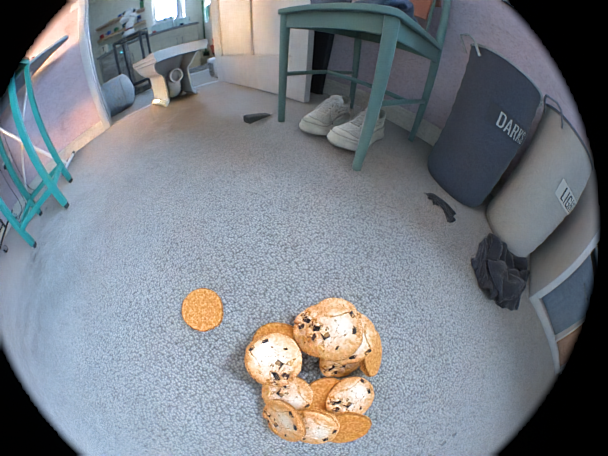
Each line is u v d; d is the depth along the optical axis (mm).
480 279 299
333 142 578
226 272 340
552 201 144
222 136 642
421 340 256
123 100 1060
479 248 355
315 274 342
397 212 438
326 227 406
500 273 265
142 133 732
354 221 417
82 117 678
